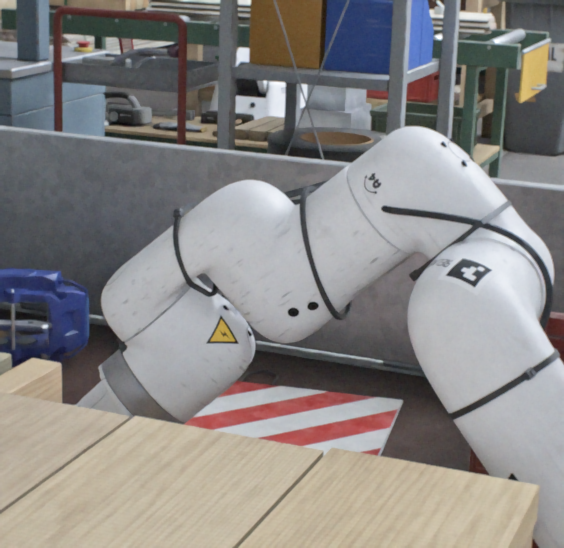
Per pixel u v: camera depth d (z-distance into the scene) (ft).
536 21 23.447
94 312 7.131
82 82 13.032
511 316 2.754
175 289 3.298
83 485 2.458
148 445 2.643
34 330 6.585
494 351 2.745
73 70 13.036
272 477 2.518
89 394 3.493
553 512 2.779
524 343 2.745
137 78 12.806
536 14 23.410
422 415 6.028
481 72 28.406
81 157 6.932
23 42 13.765
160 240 3.320
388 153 3.081
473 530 2.334
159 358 3.361
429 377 2.847
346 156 12.378
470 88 17.443
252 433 5.738
